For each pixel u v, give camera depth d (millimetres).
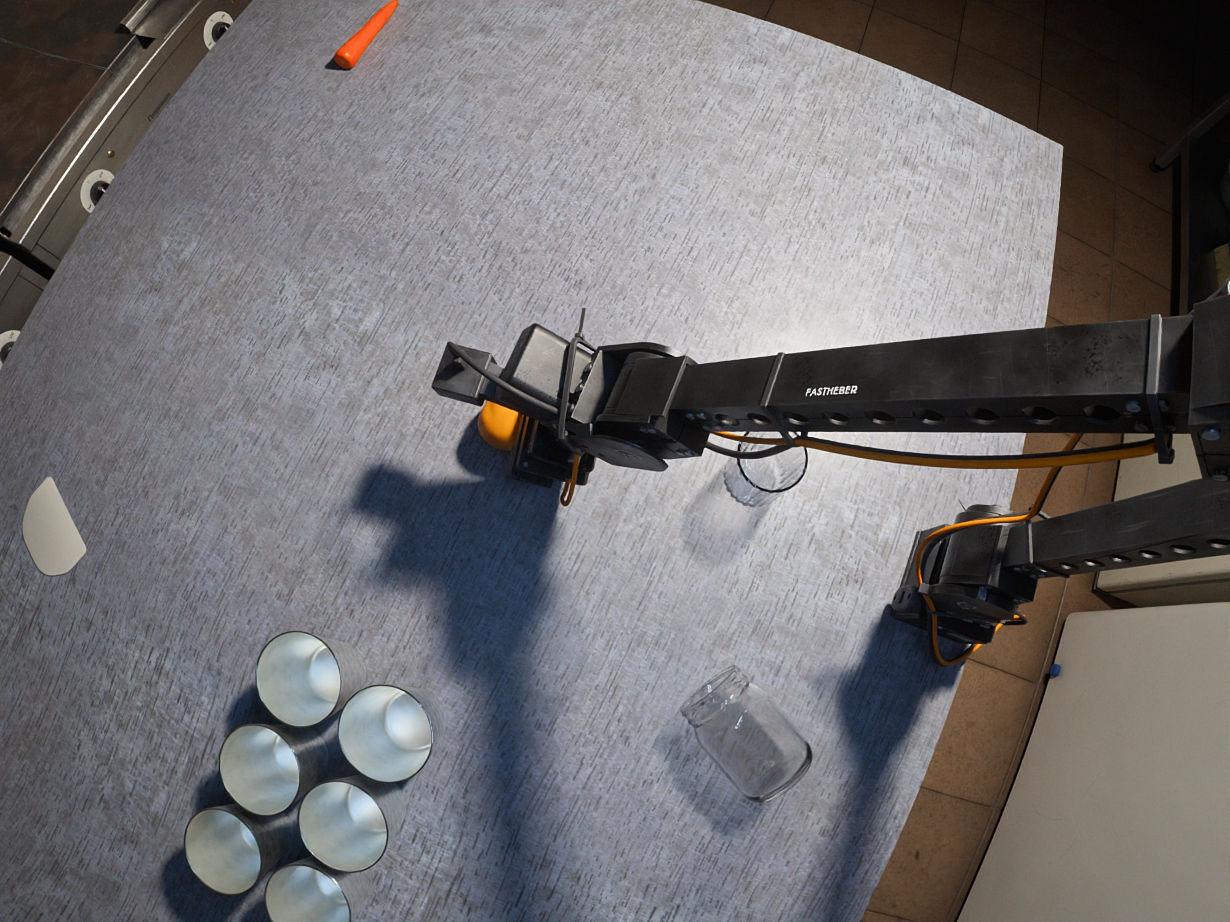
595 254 755
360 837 575
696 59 833
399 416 709
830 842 590
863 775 607
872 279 744
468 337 731
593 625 652
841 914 568
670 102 813
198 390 722
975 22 1973
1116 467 1555
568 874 588
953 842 1329
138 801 598
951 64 1910
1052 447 1573
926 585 525
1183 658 971
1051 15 2002
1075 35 1977
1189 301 1466
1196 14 2024
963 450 691
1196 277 1486
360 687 618
